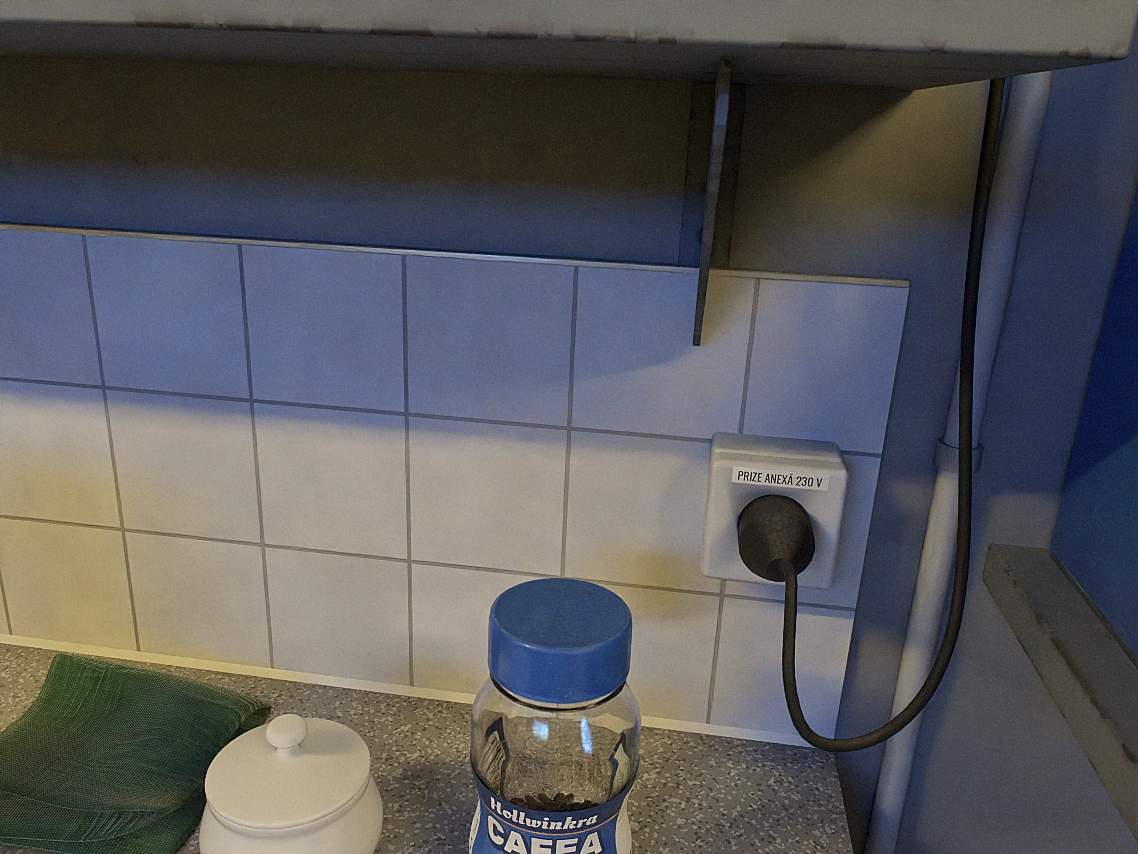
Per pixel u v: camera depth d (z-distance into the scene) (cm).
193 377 56.6
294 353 55.1
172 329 55.8
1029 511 52.3
